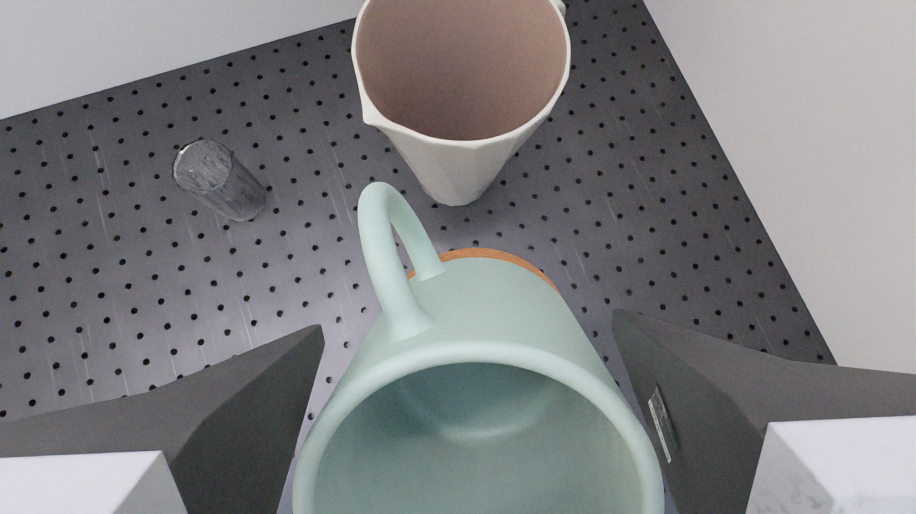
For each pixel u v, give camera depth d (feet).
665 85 1.683
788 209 1.455
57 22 1.305
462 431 0.640
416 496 0.510
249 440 0.263
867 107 1.129
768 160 1.463
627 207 1.571
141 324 1.415
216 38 1.551
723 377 0.236
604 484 0.426
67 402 1.357
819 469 0.165
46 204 1.484
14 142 1.525
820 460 0.168
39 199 1.486
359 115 1.602
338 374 1.409
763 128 1.439
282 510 1.320
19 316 1.404
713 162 1.623
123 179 1.514
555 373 0.313
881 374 0.229
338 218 1.517
